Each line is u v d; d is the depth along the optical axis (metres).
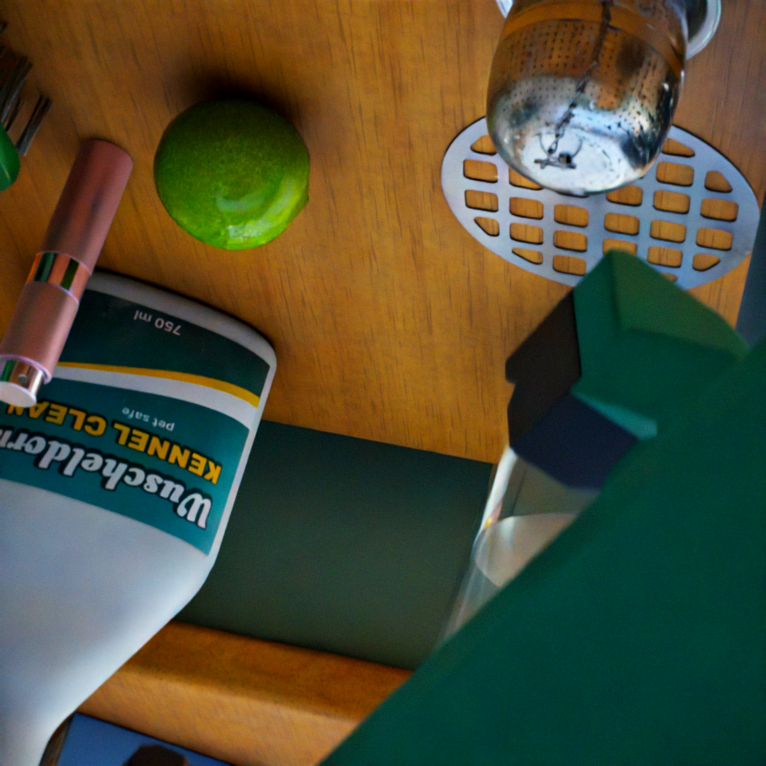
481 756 0.103
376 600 0.801
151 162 0.634
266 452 0.842
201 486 0.687
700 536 0.096
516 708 0.103
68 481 0.668
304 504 0.827
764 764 0.081
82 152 0.629
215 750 0.861
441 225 0.624
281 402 0.782
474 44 0.532
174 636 0.786
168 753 0.191
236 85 0.580
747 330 0.478
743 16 0.492
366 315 0.694
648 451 0.108
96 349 0.693
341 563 0.811
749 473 0.095
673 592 0.095
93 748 0.856
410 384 0.736
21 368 0.588
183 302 0.712
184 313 0.709
